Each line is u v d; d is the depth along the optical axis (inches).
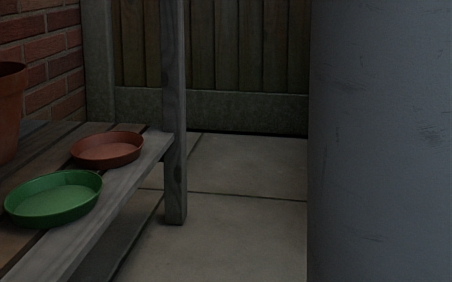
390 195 9.95
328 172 11.20
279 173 51.75
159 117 65.74
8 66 37.58
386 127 9.77
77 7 63.02
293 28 60.65
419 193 9.67
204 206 44.96
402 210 9.89
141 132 41.03
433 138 9.39
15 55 50.51
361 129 10.16
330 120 10.94
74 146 35.40
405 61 9.35
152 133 40.07
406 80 9.40
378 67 9.68
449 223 9.61
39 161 34.95
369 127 10.01
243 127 64.01
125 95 65.95
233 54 62.84
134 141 37.32
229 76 63.42
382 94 9.71
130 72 65.49
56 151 36.67
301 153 57.08
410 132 9.54
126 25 64.28
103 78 64.80
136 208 44.79
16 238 25.62
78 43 63.49
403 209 9.88
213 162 54.50
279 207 44.79
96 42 63.99
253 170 52.44
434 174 9.52
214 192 47.58
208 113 64.46
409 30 9.22
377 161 10.01
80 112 64.66
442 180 9.49
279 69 62.15
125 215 43.65
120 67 65.84
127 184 31.11
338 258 11.19
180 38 39.01
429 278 9.92
